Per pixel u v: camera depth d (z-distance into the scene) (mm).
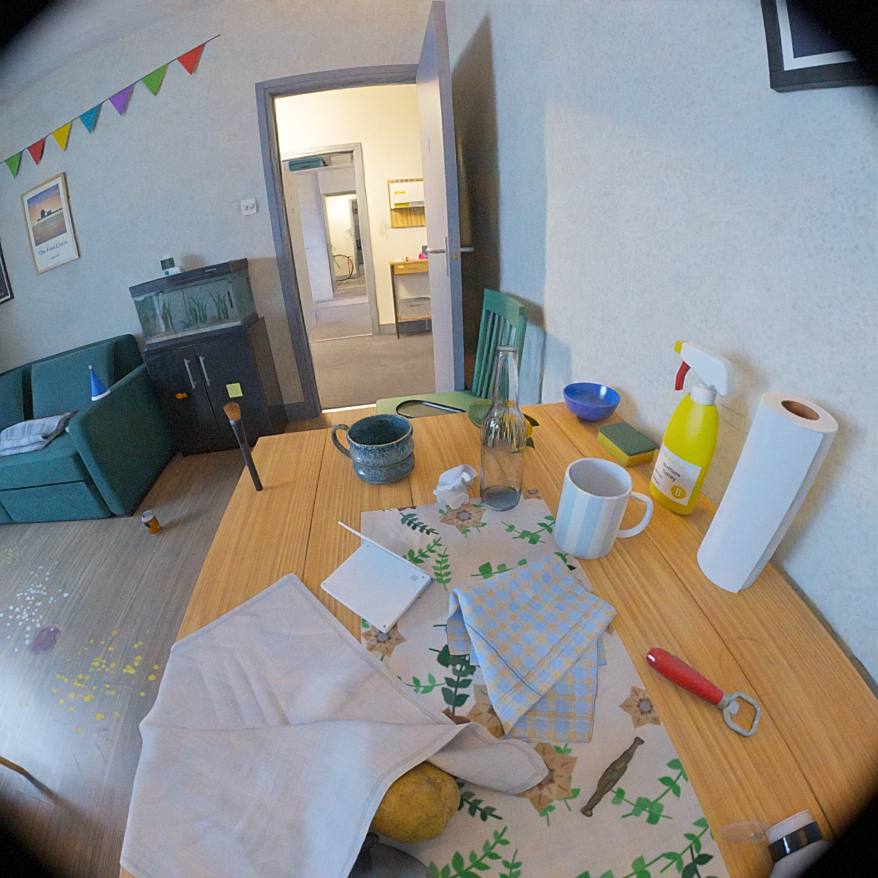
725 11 223
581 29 521
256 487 598
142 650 1031
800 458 261
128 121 1372
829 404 298
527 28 715
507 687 303
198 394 1940
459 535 495
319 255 5604
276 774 240
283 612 399
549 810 211
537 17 648
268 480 629
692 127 389
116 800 580
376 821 178
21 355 1895
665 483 489
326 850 183
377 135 3098
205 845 179
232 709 295
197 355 1830
